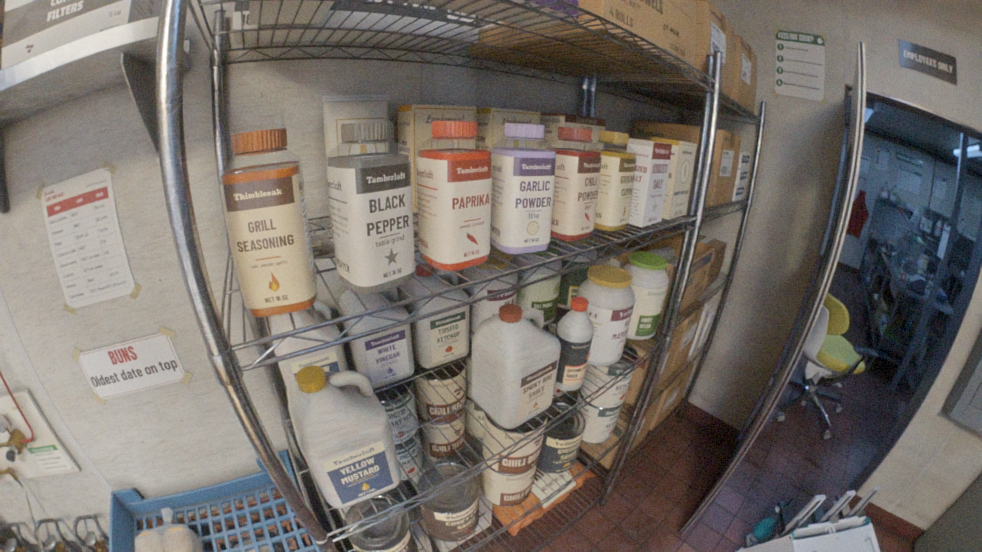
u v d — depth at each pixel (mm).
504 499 859
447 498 739
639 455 1686
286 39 511
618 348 890
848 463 1252
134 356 531
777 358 1426
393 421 845
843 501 683
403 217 401
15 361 259
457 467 831
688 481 1479
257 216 299
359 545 590
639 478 1541
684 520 1264
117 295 484
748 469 1469
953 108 448
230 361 280
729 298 1625
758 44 1189
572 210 590
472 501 735
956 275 2093
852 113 760
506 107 971
